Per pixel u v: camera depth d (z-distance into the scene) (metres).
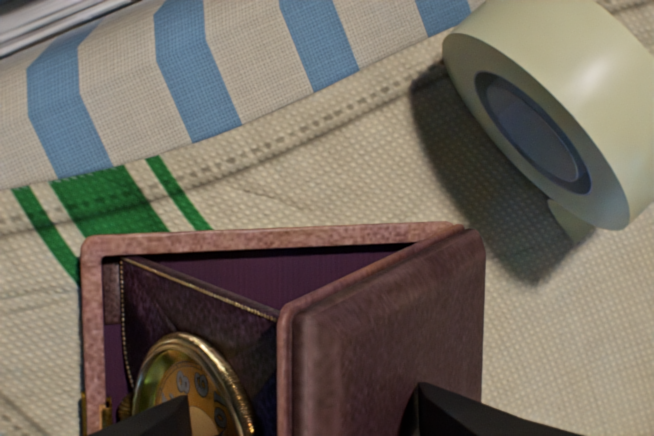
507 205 0.248
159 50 0.226
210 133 0.231
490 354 0.255
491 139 0.244
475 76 0.220
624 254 0.259
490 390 0.256
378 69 0.236
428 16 0.238
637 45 0.192
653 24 0.250
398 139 0.240
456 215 0.246
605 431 0.266
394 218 0.243
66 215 0.225
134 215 0.229
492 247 0.249
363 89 0.236
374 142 0.239
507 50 0.196
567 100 0.190
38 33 0.237
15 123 0.221
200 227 0.232
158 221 0.230
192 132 0.230
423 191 0.244
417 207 0.244
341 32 0.234
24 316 0.226
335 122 0.236
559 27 0.194
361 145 0.238
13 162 0.222
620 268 0.259
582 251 0.256
